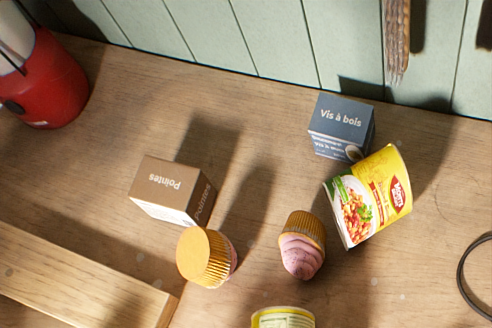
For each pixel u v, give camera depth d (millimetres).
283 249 378
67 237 437
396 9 316
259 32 445
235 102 488
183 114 483
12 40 407
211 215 443
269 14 422
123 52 510
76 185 455
